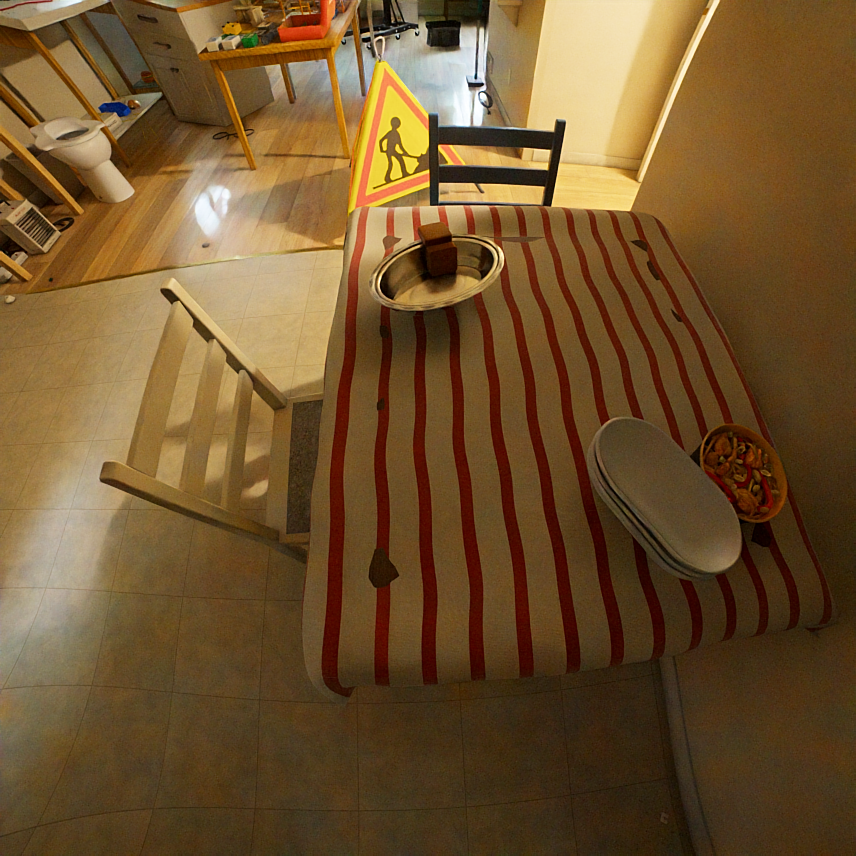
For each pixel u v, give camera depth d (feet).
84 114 8.656
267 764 3.044
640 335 2.244
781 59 1.812
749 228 2.198
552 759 3.098
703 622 1.459
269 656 3.515
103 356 5.282
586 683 3.415
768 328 2.171
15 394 4.972
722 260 2.523
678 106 2.652
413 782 3.017
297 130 8.761
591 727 3.220
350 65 11.643
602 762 3.064
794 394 2.006
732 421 1.965
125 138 9.354
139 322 5.592
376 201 6.042
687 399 2.035
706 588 1.534
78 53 8.631
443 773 3.057
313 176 7.490
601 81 6.172
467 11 16.006
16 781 2.937
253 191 7.300
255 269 6.074
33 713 3.146
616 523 1.720
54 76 8.046
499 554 1.663
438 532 1.706
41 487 4.266
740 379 2.057
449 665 1.423
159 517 4.140
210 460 4.486
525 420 1.967
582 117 6.863
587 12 5.199
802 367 1.929
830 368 1.740
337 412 1.940
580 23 5.331
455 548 1.674
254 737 3.151
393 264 2.189
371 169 5.684
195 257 6.307
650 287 2.450
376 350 2.164
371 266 2.492
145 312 5.694
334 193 7.123
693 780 2.752
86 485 4.297
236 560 3.949
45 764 2.977
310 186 7.288
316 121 9.007
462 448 1.894
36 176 7.040
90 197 7.730
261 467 4.453
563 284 2.433
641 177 7.443
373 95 5.002
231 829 2.786
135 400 4.893
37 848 2.761
